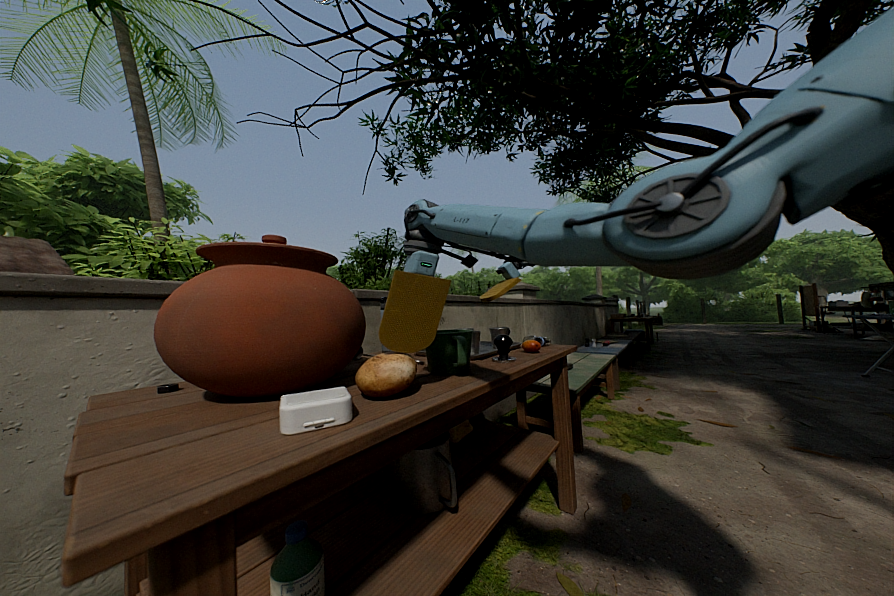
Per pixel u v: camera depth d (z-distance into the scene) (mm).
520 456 892
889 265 3420
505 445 969
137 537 178
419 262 442
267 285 415
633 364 3453
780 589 690
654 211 199
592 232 242
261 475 234
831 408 1857
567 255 272
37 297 533
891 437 1439
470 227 359
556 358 839
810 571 734
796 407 1894
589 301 5134
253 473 236
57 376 544
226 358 380
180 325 376
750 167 169
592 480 1155
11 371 506
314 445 285
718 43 4666
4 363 501
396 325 442
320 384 546
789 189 171
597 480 1154
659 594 688
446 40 3486
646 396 2231
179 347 378
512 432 1072
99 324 588
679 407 1963
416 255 441
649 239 202
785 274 15524
